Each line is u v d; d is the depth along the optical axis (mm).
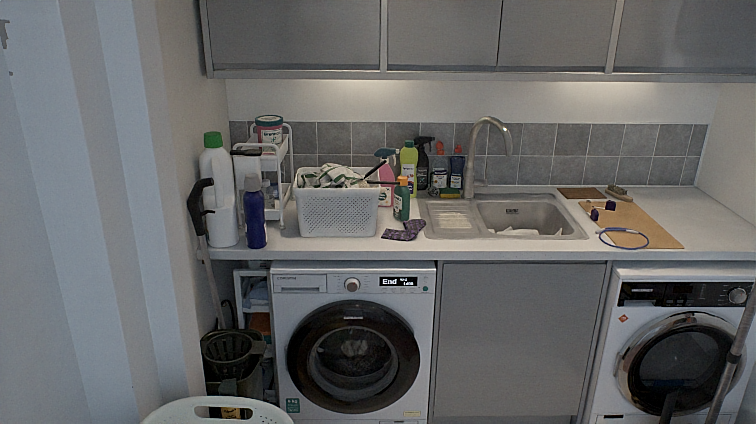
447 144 2558
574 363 2266
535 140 2558
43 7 1054
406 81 2452
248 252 2022
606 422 2310
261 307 2321
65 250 1251
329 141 2542
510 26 2015
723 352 2157
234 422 1361
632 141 2568
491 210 2478
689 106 2518
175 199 1477
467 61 2060
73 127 1143
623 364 2153
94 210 1215
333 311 2074
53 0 1050
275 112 2494
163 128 1386
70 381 1335
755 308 1862
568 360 2260
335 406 2237
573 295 2141
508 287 2122
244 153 2018
